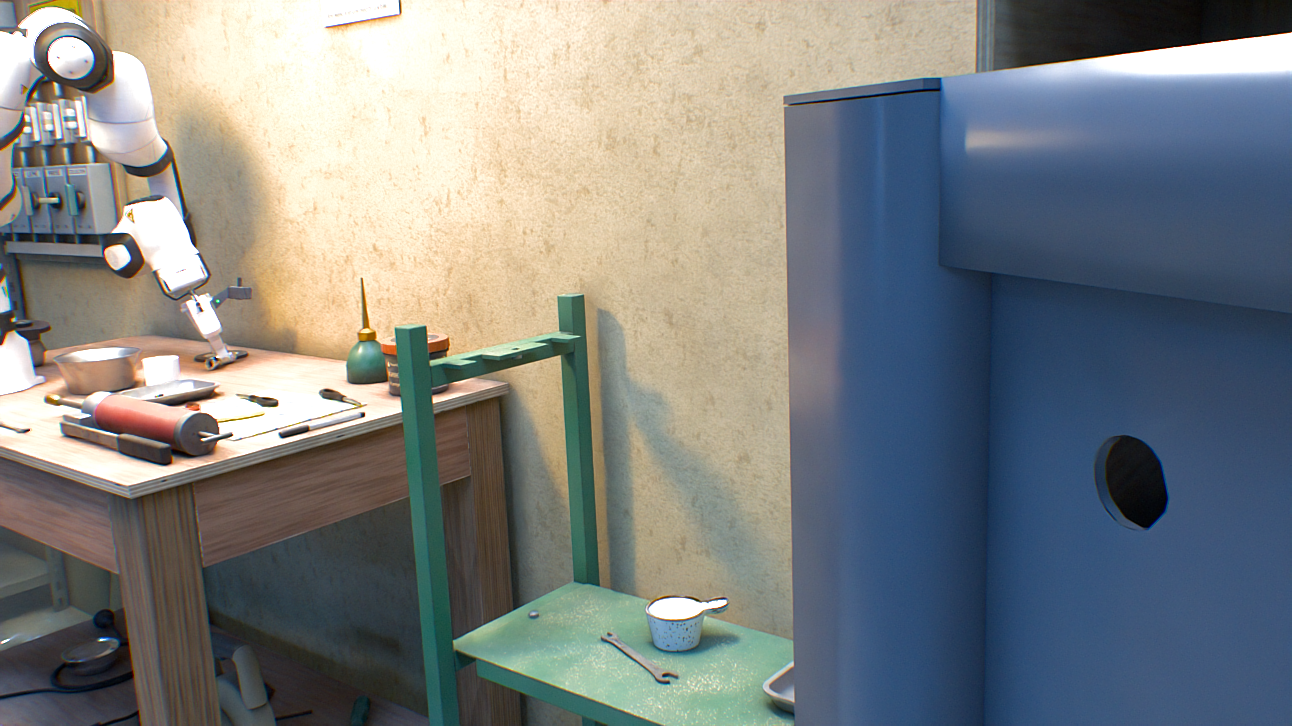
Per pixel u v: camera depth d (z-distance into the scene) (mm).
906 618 168
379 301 2011
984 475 164
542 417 1797
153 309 2543
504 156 1746
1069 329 144
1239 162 107
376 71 1903
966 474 163
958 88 146
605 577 1772
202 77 2244
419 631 2115
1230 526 123
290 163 2107
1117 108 121
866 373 171
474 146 1784
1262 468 119
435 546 1461
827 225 177
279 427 1573
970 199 146
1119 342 136
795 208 187
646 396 1649
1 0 2703
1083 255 128
